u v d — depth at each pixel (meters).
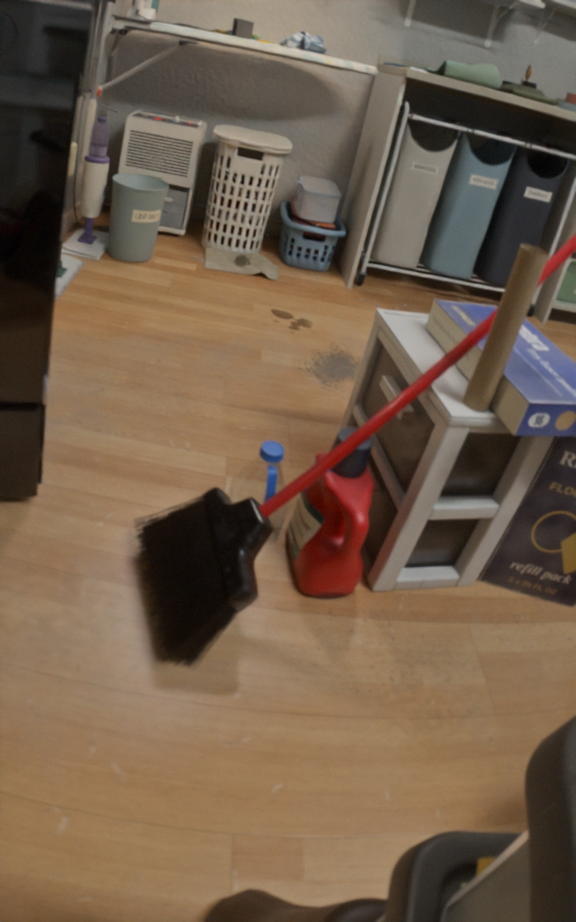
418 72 2.078
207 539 0.874
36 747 0.574
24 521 0.955
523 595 0.962
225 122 2.703
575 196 2.328
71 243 2.204
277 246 2.716
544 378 0.854
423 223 2.387
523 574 0.956
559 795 0.142
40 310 0.866
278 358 1.722
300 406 1.498
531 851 0.132
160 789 0.555
